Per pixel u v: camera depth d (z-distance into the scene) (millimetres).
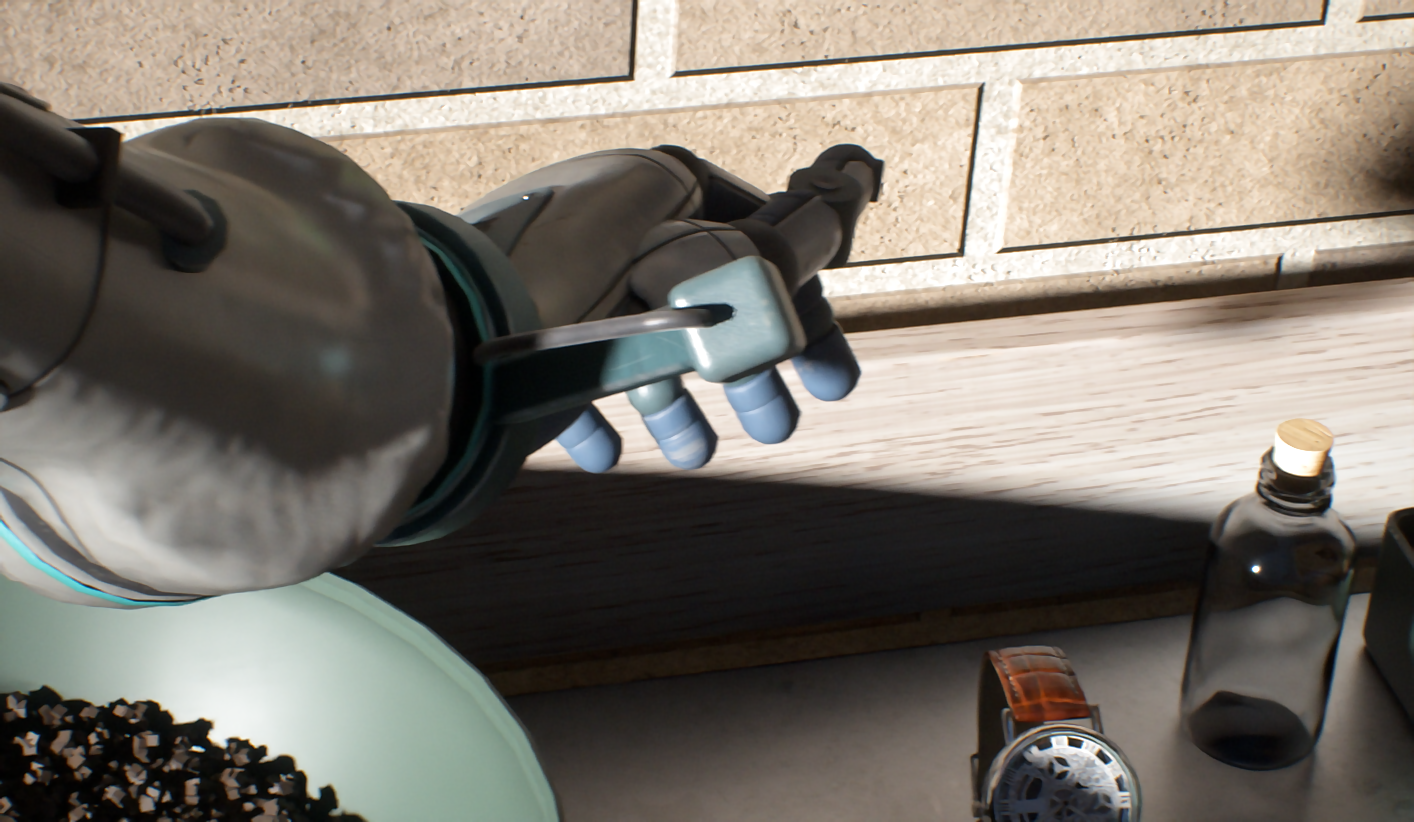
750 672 988
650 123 973
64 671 876
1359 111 1033
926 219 1016
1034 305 1044
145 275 543
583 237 705
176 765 857
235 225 569
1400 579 981
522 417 649
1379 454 1022
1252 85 1017
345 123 948
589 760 954
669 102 970
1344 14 1011
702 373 599
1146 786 958
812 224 758
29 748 858
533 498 952
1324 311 990
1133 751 970
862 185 783
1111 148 1018
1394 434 1019
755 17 961
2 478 575
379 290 599
